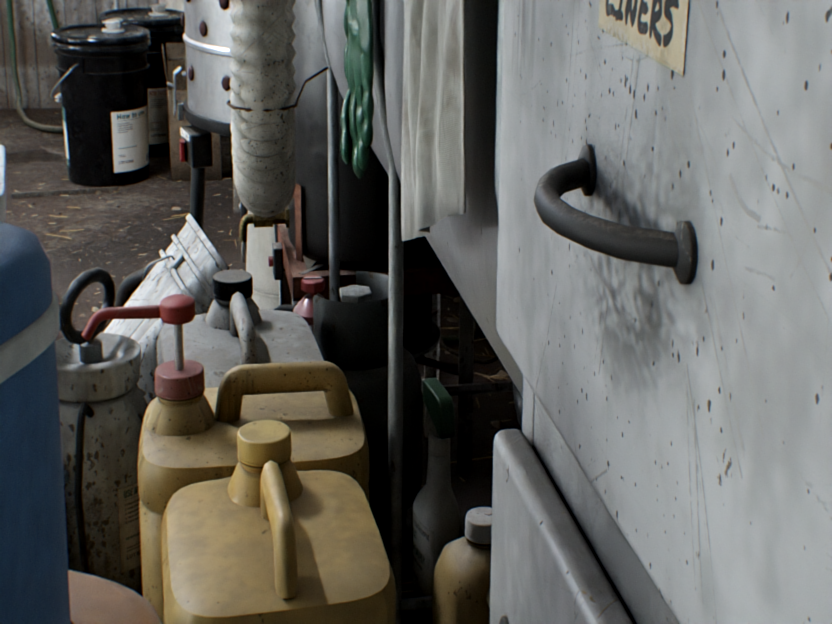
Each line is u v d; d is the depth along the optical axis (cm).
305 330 198.0
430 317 249.9
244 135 195.9
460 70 95.0
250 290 198.9
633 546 46.7
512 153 61.6
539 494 61.2
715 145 38.3
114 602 64.9
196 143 281.0
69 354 188.0
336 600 129.3
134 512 186.0
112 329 226.4
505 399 273.4
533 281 58.7
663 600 49.6
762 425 35.9
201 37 274.1
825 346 32.2
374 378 207.1
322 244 234.3
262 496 142.0
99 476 182.1
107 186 421.6
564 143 53.3
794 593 34.4
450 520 198.0
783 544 34.9
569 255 53.1
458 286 130.0
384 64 155.0
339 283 229.0
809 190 32.8
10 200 405.2
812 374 32.9
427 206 106.4
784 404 34.5
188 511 144.3
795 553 34.2
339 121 227.5
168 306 159.9
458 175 96.2
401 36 141.1
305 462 157.2
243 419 166.1
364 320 205.8
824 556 32.7
